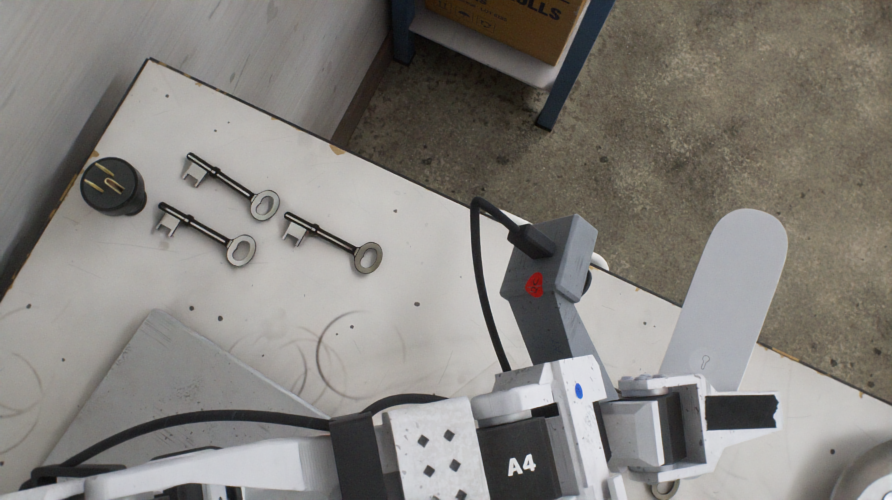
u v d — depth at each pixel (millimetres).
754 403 335
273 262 527
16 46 471
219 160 540
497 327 524
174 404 487
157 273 522
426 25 1268
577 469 277
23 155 525
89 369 507
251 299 521
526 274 313
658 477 311
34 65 494
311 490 248
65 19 503
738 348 351
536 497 253
